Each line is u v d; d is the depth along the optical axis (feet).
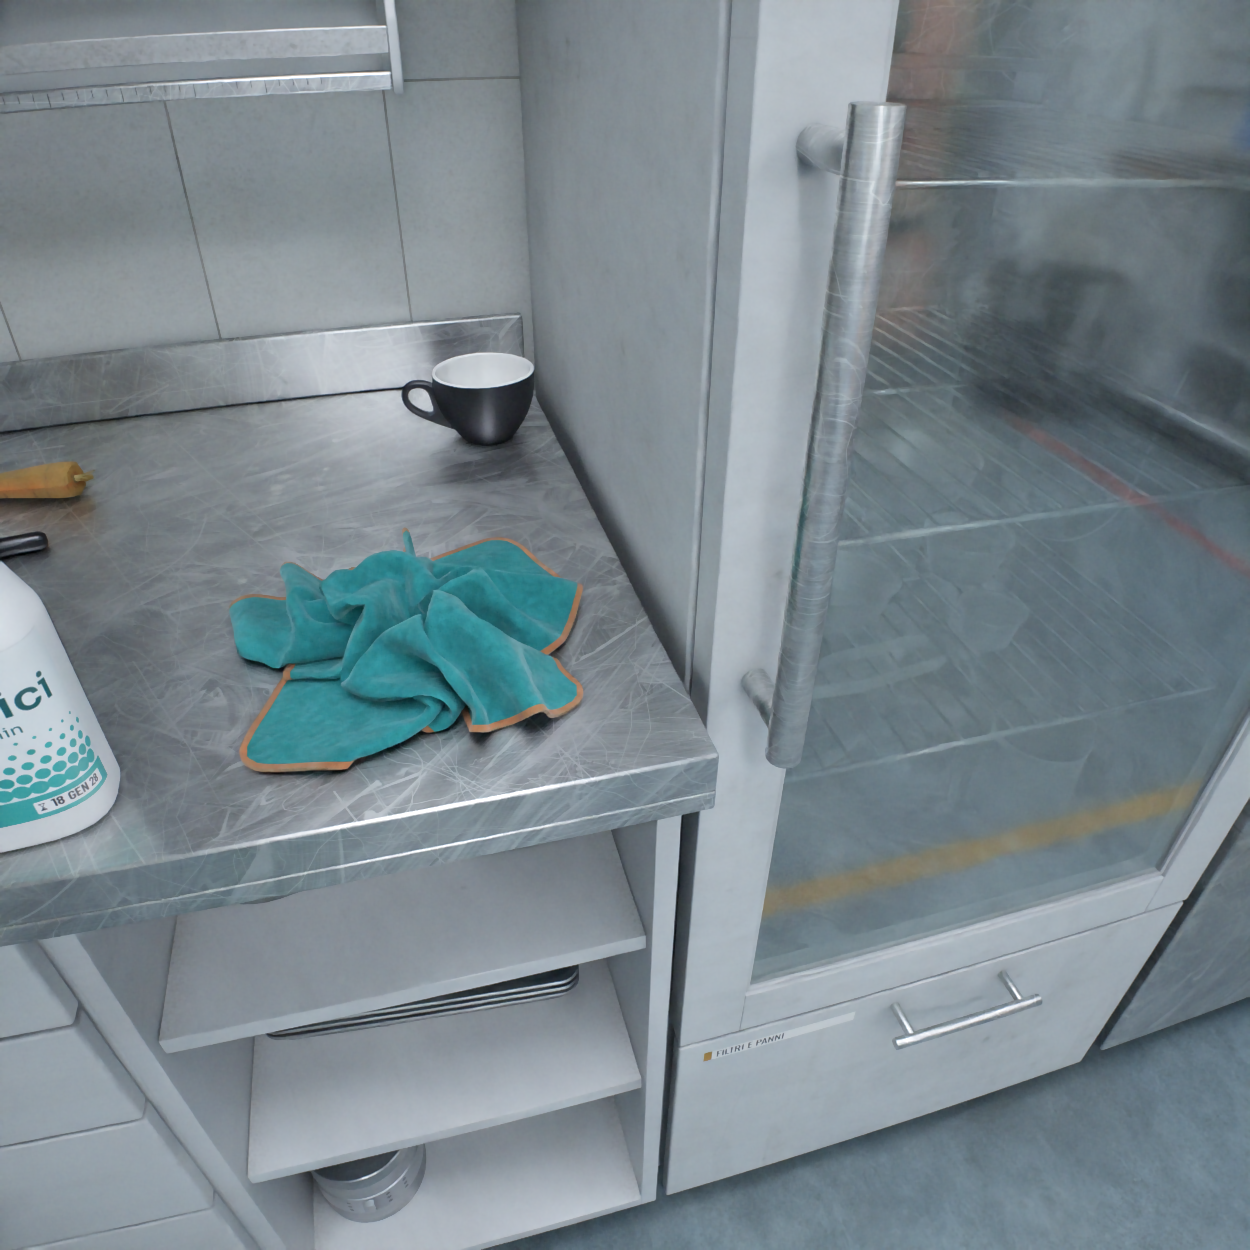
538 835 1.591
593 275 2.145
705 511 1.616
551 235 2.575
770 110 1.162
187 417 2.922
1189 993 3.594
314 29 1.942
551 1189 3.228
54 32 2.298
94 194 2.569
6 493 2.390
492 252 2.993
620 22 1.624
